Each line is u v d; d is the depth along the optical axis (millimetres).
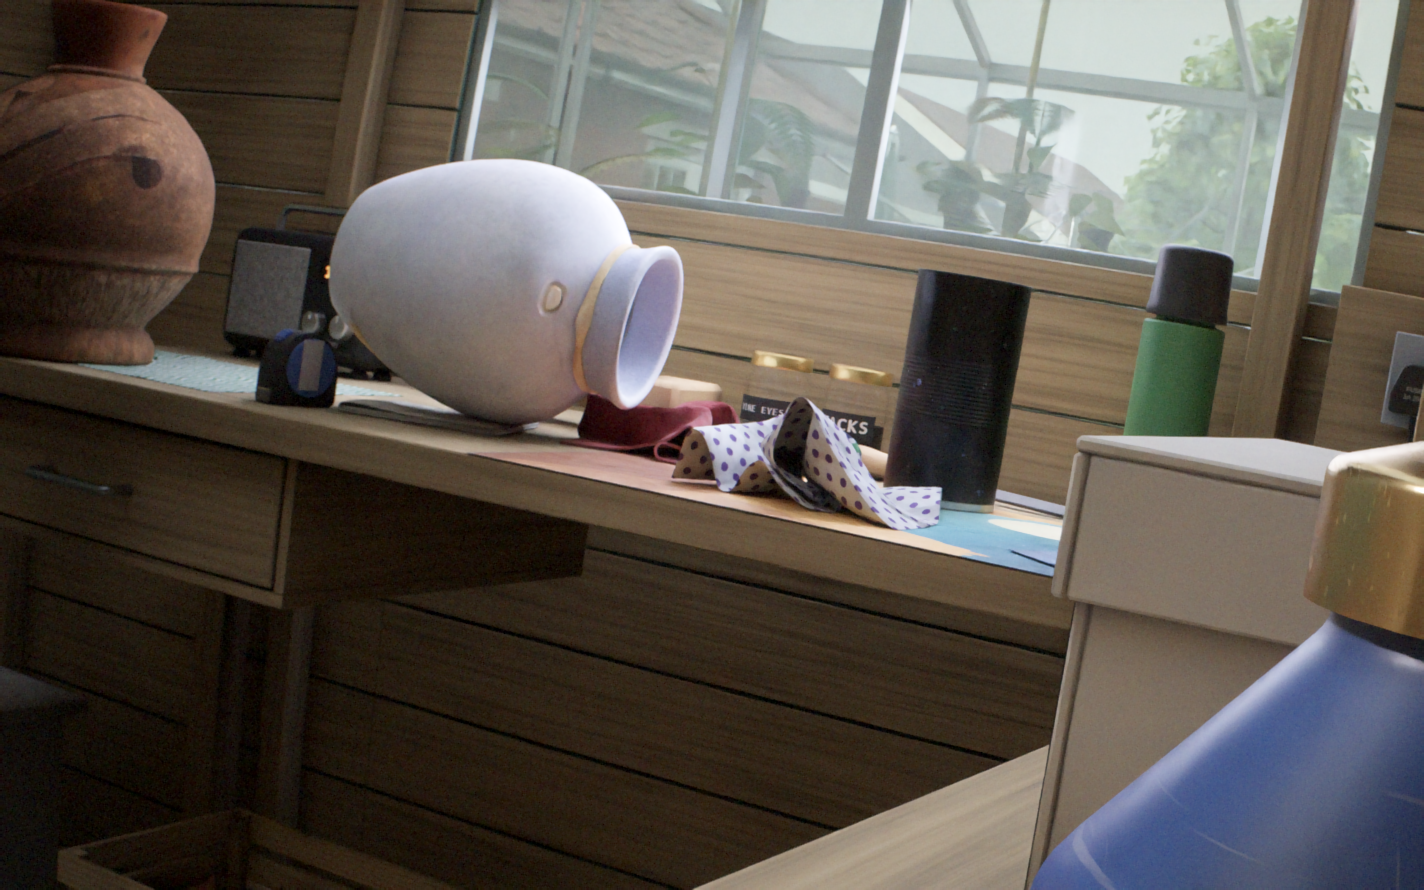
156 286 1701
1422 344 1703
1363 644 155
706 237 2026
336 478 1581
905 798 2007
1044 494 1927
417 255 1540
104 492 1563
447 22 2118
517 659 2153
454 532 1765
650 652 2093
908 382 1620
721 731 2072
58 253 1594
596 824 2138
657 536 1386
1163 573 344
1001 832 451
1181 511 342
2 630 2403
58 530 1640
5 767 2070
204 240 1756
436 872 2222
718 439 1466
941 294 1595
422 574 1730
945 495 1616
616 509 1396
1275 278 1786
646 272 1666
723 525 1367
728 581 2055
